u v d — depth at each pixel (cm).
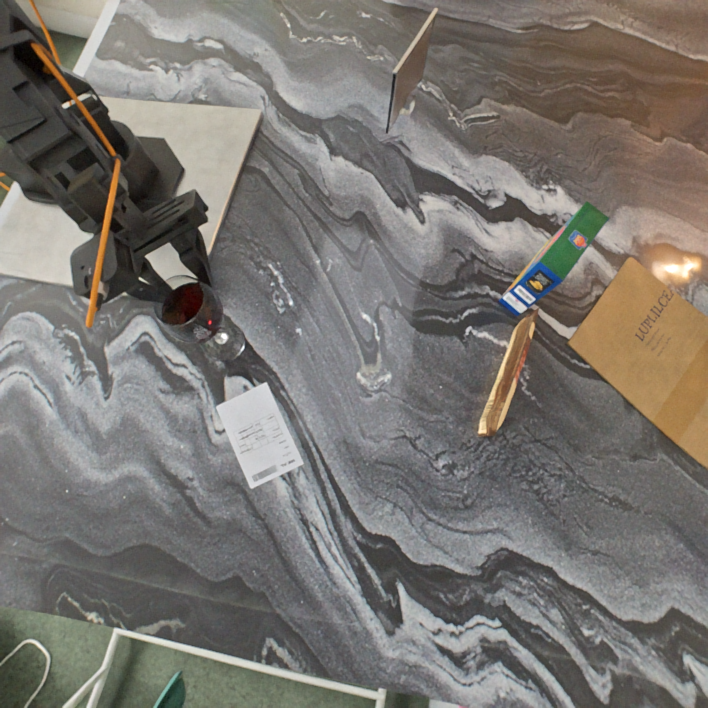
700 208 58.4
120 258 27.3
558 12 71.2
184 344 51.8
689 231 57.2
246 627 42.2
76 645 116.5
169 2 72.0
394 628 42.2
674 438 47.7
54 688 113.6
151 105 62.4
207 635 41.9
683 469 47.0
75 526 45.1
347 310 53.1
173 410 49.3
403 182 58.9
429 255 55.4
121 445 48.0
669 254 56.0
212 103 64.1
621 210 58.2
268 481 47.0
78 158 47.6
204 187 57.1
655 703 40.3
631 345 51.4
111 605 42.6
